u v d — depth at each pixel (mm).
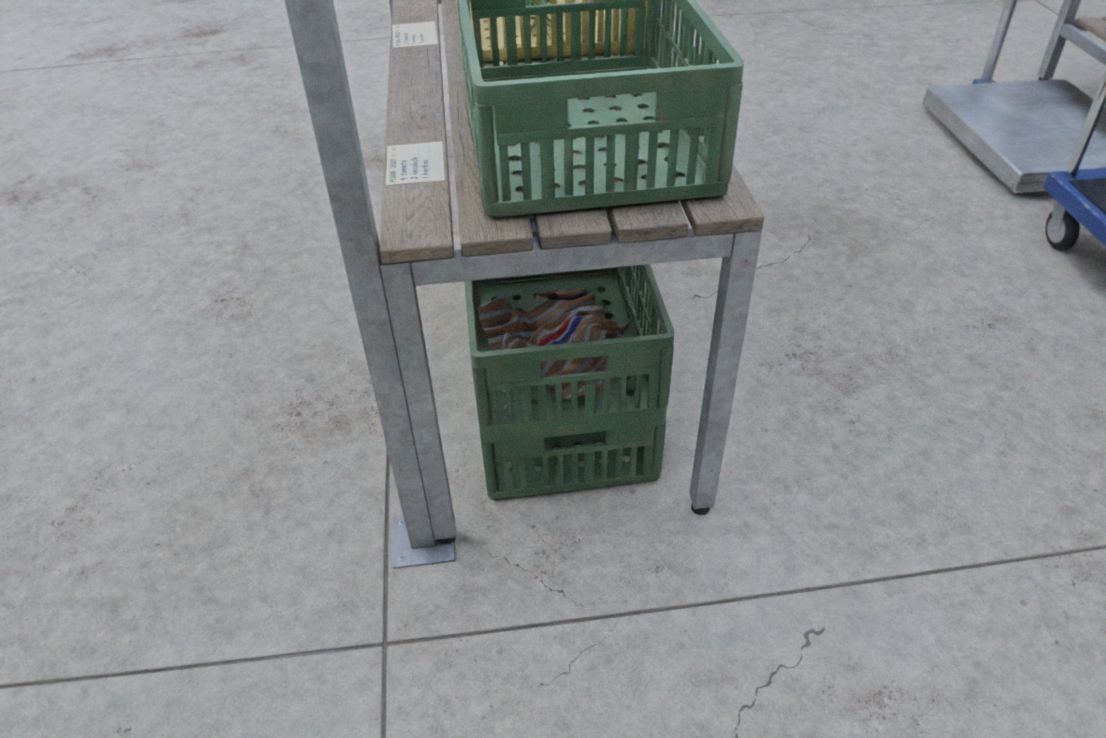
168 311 1817
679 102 923
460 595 1282
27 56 2937
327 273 1908
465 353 1695
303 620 1254
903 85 2589
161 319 1797
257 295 1852
